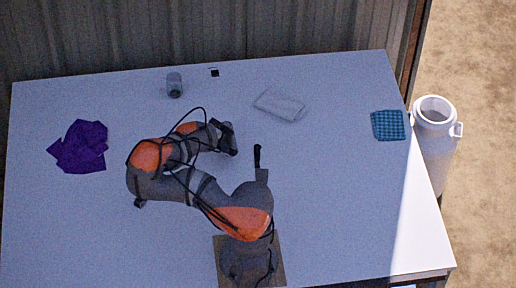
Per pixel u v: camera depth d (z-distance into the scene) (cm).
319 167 358.8
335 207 345.1
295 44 407.5
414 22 406.4
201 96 385.0
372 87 390.5
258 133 370.8
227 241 315.4
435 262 327.7
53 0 365.3
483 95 502.2
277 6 389.7
